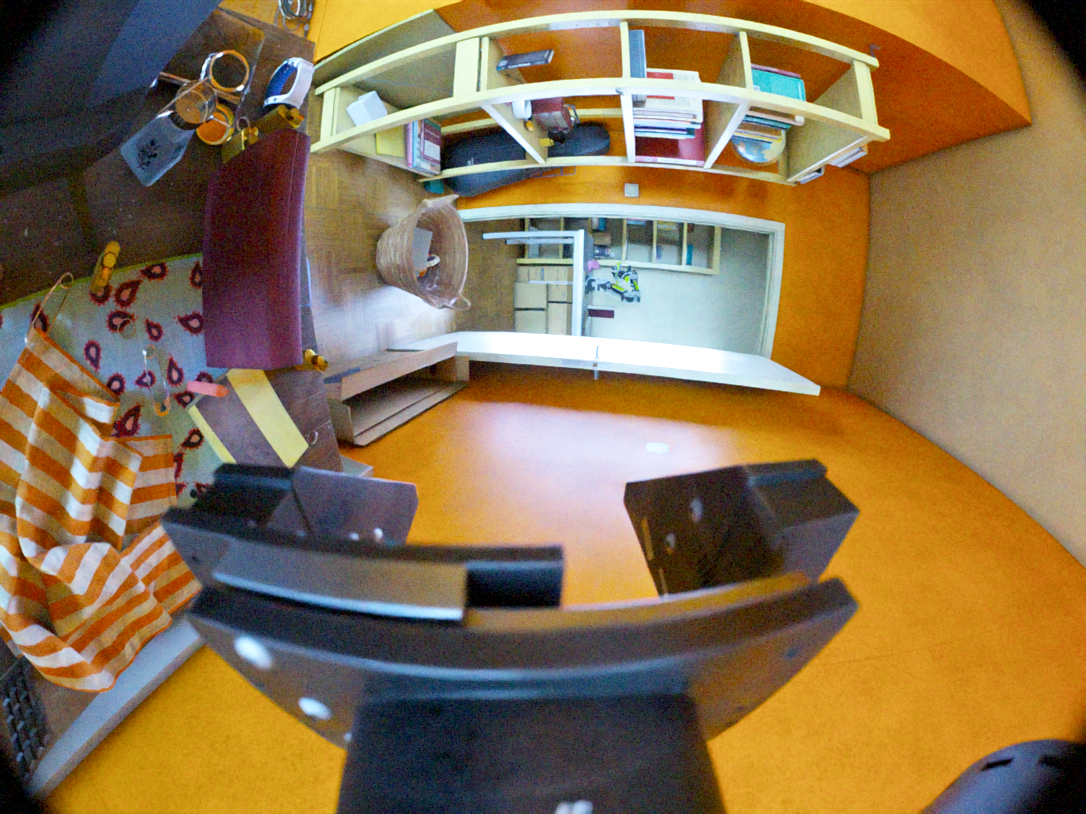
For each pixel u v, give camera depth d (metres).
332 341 1.349
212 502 0.054
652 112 0.880
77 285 0.124
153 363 0.224
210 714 0.210
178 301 0.241
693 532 0.090
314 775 0.197
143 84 0.074
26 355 0.082
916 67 0.346
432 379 1.637
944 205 0.778
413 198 1.690
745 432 1.142
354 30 0.677
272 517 0.054
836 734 0.215
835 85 0.622
